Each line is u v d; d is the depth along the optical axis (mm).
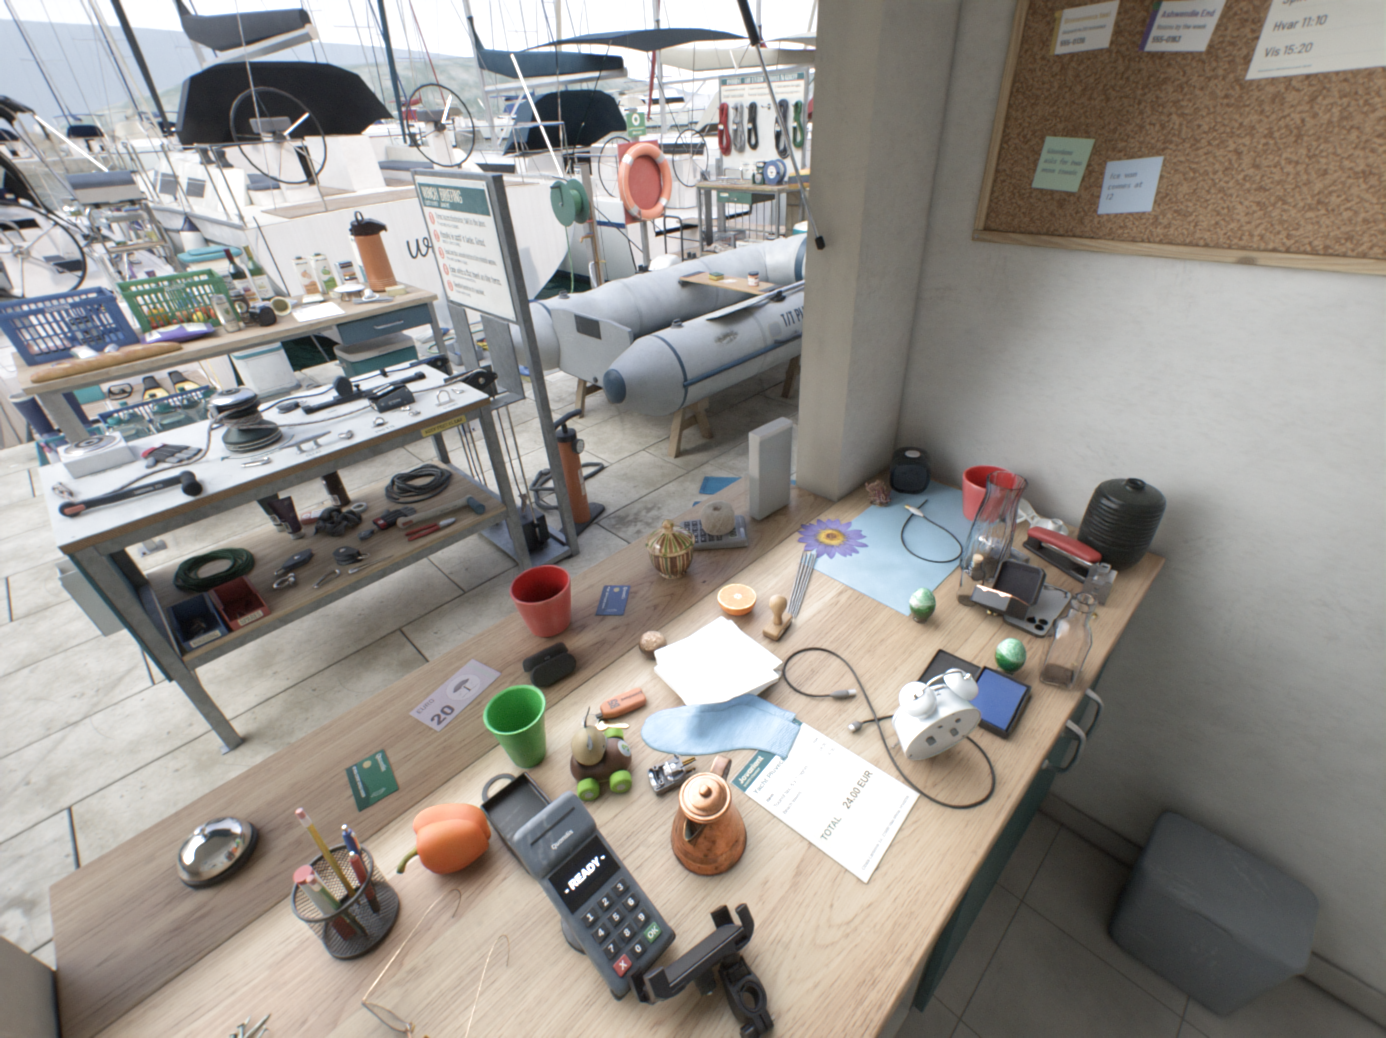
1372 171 839
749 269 4486
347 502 2516
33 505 3475
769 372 4542
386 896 728
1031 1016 1363
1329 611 1085
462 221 2195
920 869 760
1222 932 1222
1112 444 1208
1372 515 993
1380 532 995
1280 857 1333
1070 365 1200
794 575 1230
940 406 1427
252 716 2162
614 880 703
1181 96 932
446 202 2216
